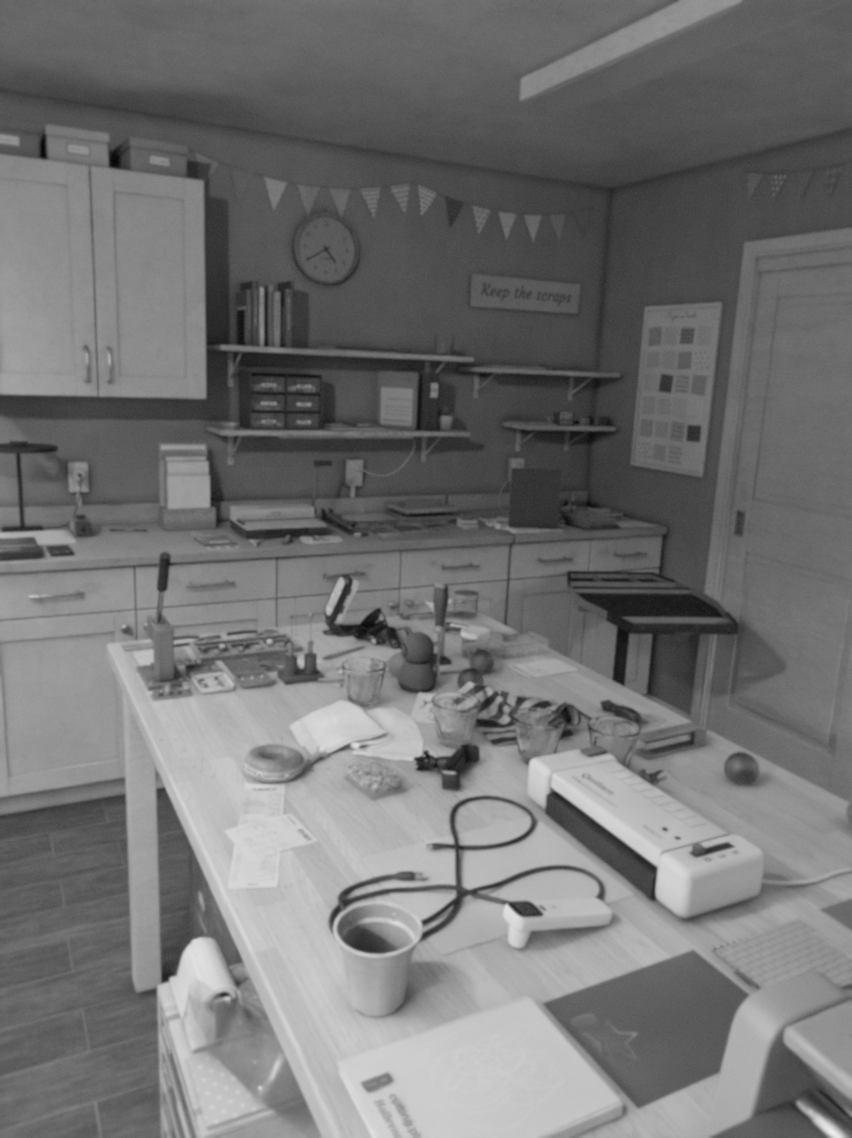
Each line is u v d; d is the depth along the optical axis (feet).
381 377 12.575
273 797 4.547
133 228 10.037
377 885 3.819
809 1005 2.499
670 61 7.588
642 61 7.616
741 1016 2.517
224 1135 4.518
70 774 10.043
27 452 9.887
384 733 5.317
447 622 7.517
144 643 6.891
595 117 10.088
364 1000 3.026
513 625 12.372
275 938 3.439
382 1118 2.585
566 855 4.121
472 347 13.412
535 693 6.187
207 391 11.792
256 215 11.592
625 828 3.941
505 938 3.499
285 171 11.638
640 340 13.528
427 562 11.537
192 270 10.391
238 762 4.931
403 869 3.949
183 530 11.325
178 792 4.564
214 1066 4.870
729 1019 3.103
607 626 13.182
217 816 4.339
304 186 11.780
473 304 13.203
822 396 10.771
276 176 11.600
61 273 9.808
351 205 12.124
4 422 10.787
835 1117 2.459
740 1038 2.505
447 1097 2.670
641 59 7.570
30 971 7.523
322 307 12.247
